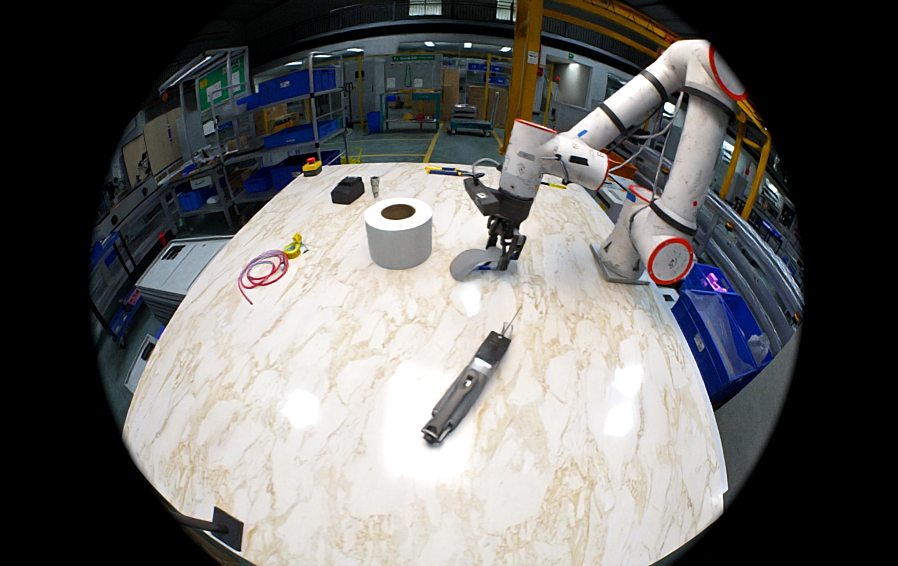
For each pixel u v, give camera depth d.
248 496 0.229
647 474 0.271
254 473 0.261
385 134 4.930
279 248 0.660
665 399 0.369
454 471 0.311
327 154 2.291
